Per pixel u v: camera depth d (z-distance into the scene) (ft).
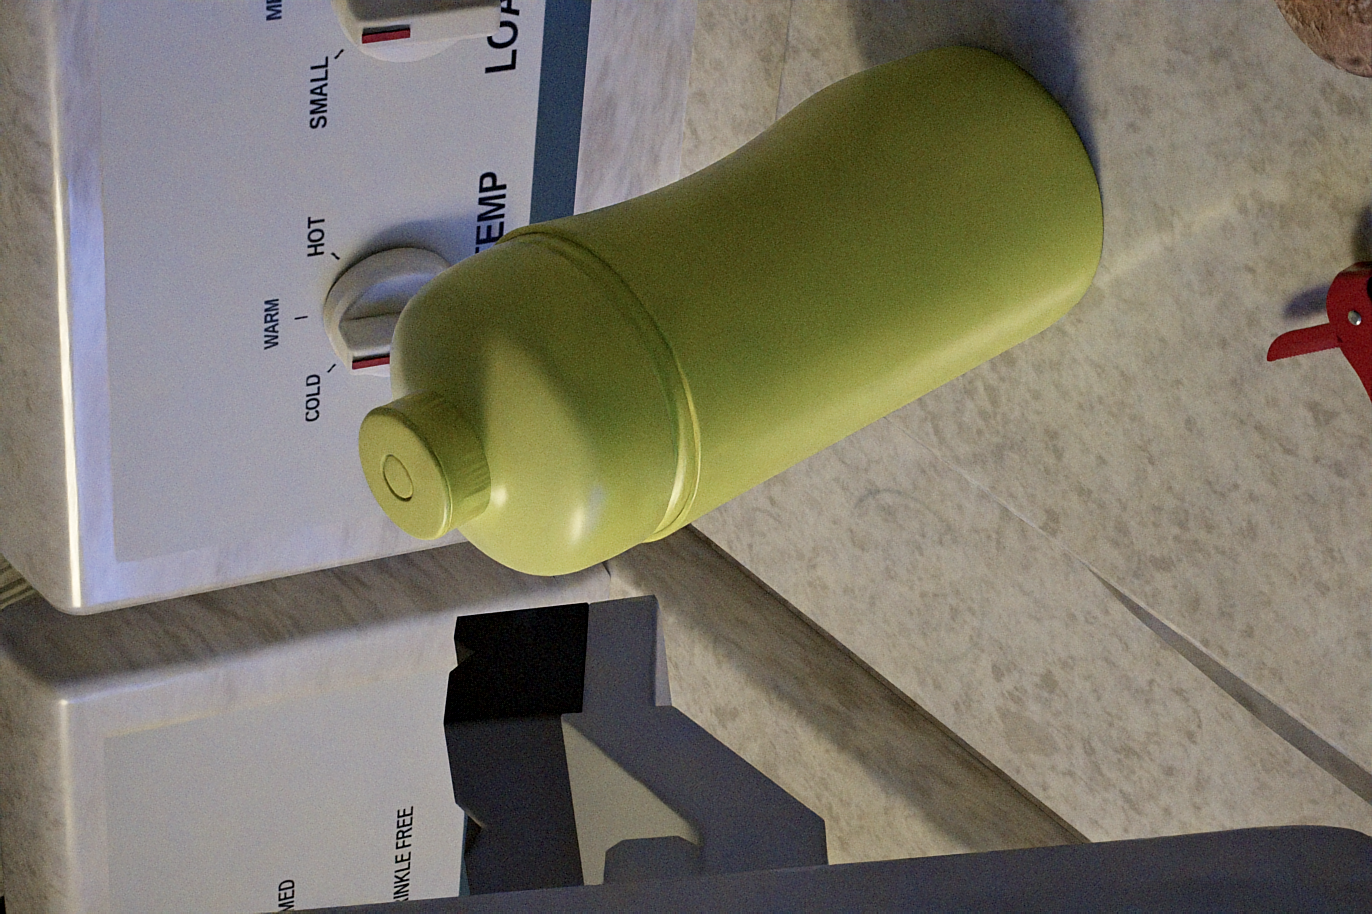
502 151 2.586
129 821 2.959
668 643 3.027
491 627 0.707
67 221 2.461
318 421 2.693
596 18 2.545
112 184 2.448
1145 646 2.500
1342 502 2.246
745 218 2.126
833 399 2.154
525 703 0.676
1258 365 2.255
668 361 2.046
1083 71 2.272
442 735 3.062
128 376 2.577
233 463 2.684
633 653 0.690
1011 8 2.302
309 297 2.602
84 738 2.873
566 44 2.542
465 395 2.033
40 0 2.328
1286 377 2.239
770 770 2.979
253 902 3.106
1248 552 2.339
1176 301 2.293
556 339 2.011
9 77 2.394
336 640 2.931
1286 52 2.120
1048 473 2.476
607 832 0.667
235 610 2.923
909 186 2.195
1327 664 2.323
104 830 2.961
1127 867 0.556
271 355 2.625
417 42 2.392
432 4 2.383
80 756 2.886
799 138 2.218
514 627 0.706
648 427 2.033
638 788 0.642
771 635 2.980
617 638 0.697
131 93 2.401
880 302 2.160
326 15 2.429
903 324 2.179
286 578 2.965
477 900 0.566
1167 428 2.353
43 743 2.875
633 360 2.030
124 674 2.852
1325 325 2.159
